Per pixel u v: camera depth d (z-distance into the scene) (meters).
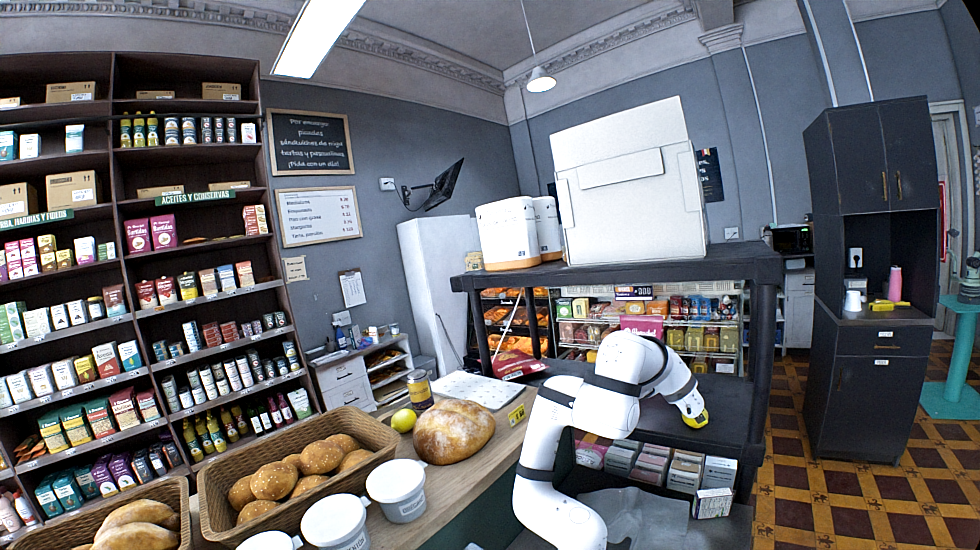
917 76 1.313
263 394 2.197
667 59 2.997
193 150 1.643
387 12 2.670
